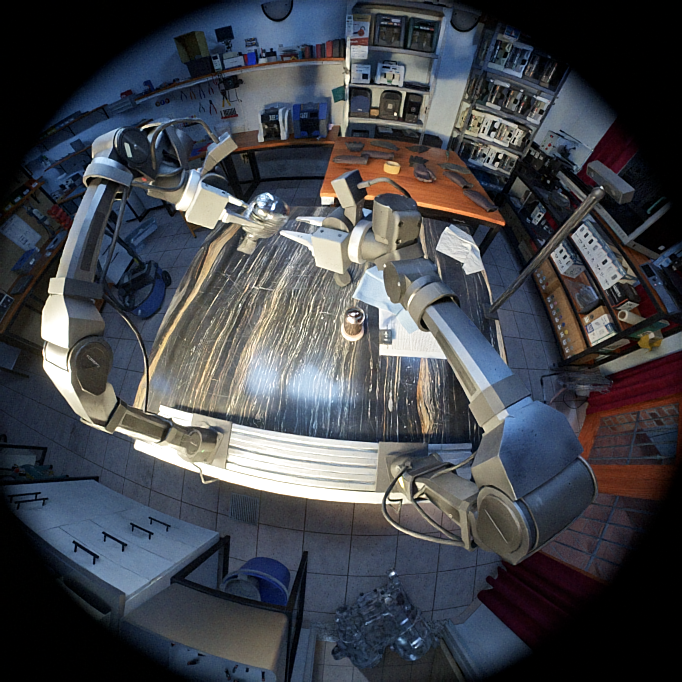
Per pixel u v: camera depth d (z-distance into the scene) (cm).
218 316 71.2
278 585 80.1
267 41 115.8
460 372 18.3
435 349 66.2
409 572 100.1
